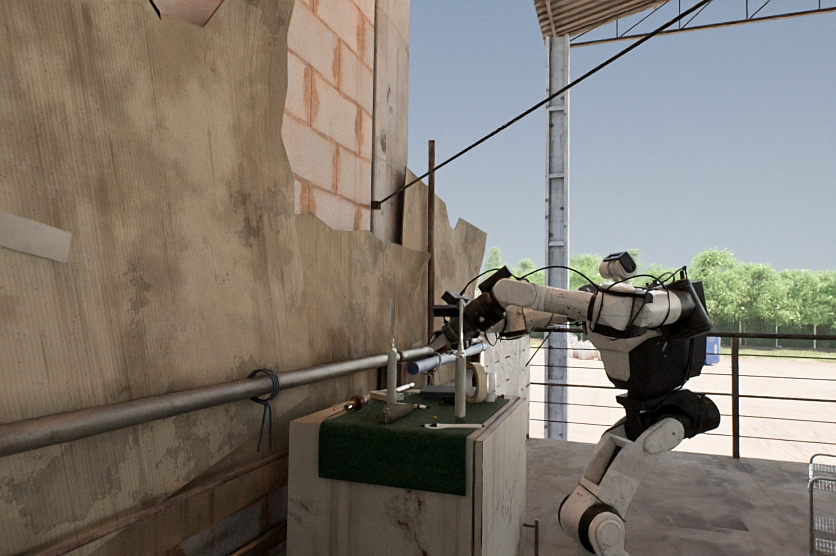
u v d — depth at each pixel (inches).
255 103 51.27
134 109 38.59
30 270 31.69
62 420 31.33
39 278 32.18
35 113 31.96
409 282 90.78
